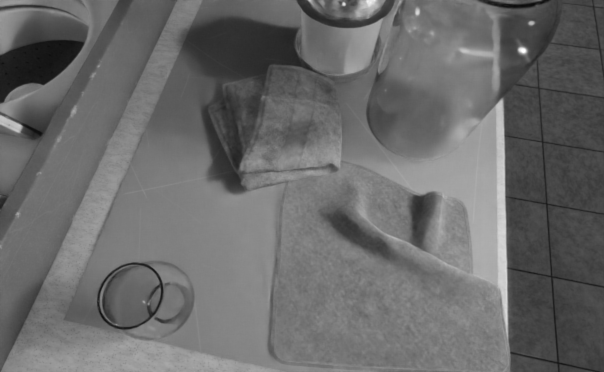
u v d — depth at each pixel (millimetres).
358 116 522
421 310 415
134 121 524
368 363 394
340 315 414
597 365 1213
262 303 422
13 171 482
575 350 1231
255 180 459
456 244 445
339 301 420
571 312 1279
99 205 473
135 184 482
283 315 414
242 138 476
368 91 540
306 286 426
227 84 539
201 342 405
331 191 473
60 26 784
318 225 456
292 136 469
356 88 542
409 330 407
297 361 395
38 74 929
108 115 498
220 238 452
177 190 478
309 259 439
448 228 453
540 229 1399
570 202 1442
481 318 411
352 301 420
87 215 468
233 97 503
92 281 432
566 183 1475
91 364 399
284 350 399
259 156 456
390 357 396
